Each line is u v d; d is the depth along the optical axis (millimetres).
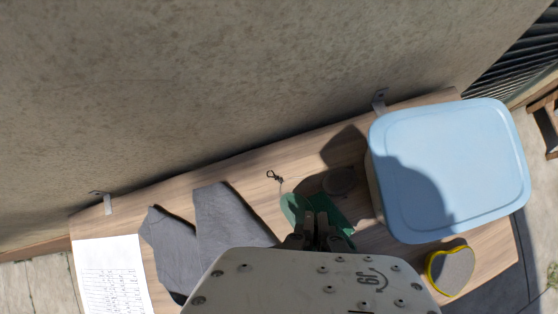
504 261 241
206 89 188
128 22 100
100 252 329
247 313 62
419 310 62
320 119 337
